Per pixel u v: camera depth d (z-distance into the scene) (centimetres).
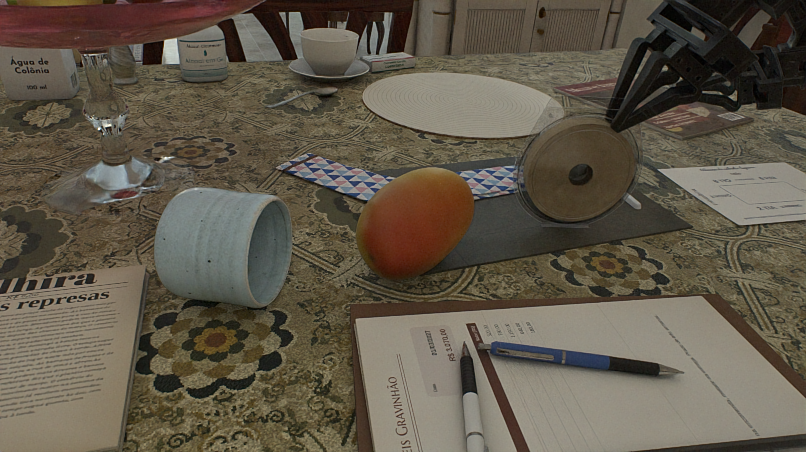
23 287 43.4
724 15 46.4
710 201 66.7
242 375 38.6
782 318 47.9
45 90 82.2
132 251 50.6
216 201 41.3
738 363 40.2
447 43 235.5
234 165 67.4
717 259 55.6
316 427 35.2
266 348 41.0
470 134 80.3
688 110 96.0
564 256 54.3
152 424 34.7
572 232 57.9
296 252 52.1
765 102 68.2
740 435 34.5
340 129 80.0
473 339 40.6
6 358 37.0
